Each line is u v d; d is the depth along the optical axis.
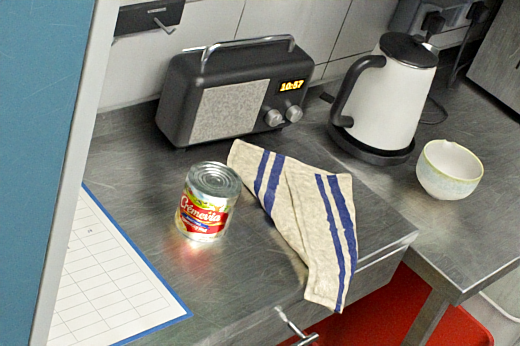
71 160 0.673
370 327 2.348
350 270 1.309
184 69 1.346
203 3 1.393
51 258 0.735
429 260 1.523
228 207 1.244
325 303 1.262
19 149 0.626
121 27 1.277
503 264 1.575
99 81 0.639
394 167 1.721
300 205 1.384
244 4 1.466
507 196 1.755
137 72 1.388
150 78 1.419
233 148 1.469
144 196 1.317
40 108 0.614
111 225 1.241
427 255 1.532
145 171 1.364
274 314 1.241
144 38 1.349
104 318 1.105
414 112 1.673
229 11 1.450
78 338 1.069
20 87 0.589
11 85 0.582
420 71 1.617
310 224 1.358
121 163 1.362
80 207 1.252
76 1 0.575
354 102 1.692
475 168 1.677
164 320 1.131
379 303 2.307
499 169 1.828
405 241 1.429
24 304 0.750
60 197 0.693
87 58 0.616
